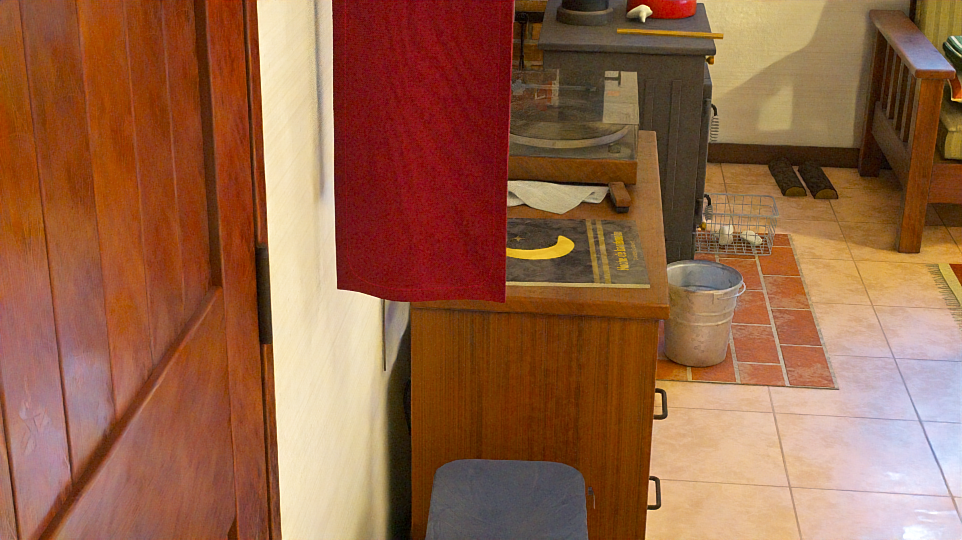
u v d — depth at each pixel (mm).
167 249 1217
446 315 2394
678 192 3807
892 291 4254
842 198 5029
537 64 4551
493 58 1712
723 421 3479
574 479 2286
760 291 4224
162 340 1215
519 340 2400
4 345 888
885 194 5076
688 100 3710
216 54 1302
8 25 872
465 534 2126
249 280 1467
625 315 2353
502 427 2465
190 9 1252
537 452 2478
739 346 3868
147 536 1167
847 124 5298
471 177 1784
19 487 923
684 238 3855
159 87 1174
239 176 1406
